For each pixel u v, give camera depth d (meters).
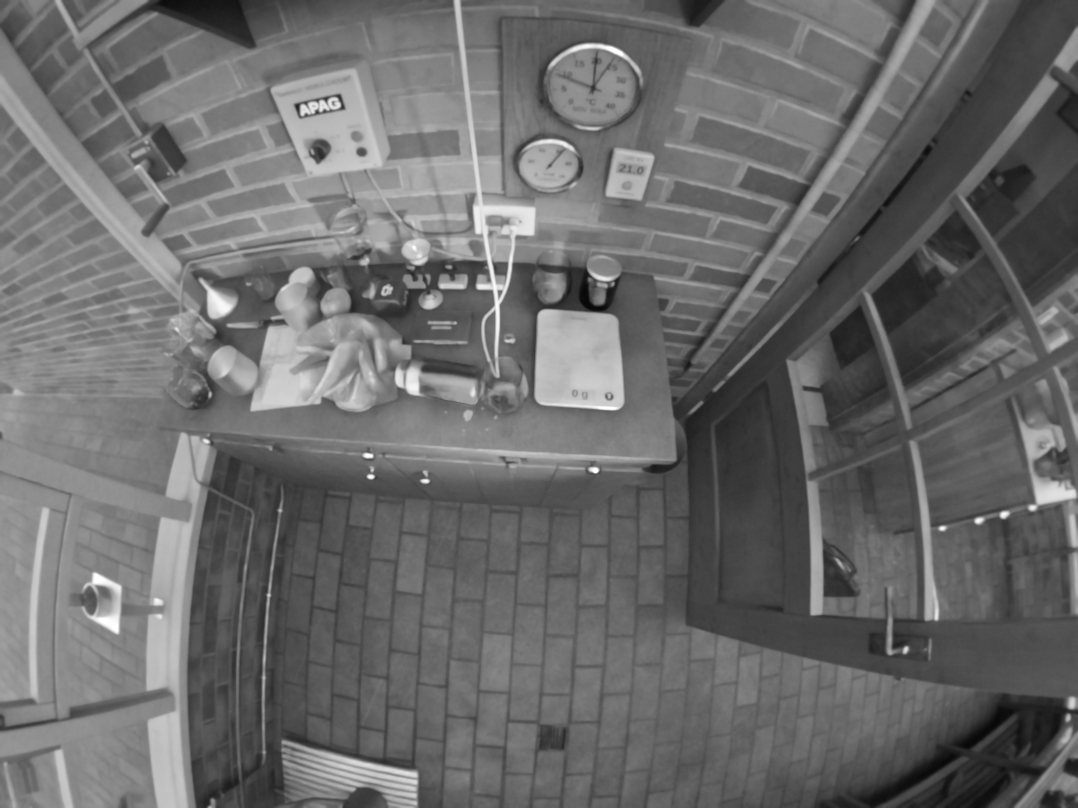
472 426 0.707
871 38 0.217
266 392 0.735
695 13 0.282
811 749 1.079
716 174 0.550
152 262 0.686
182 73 0.325
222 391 0.740
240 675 1.036
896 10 0.154
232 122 0.448
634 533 1.469
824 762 1.042
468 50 0.390
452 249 0.813
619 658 1.301
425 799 1.088
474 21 0.344
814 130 0.405
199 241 0.720
